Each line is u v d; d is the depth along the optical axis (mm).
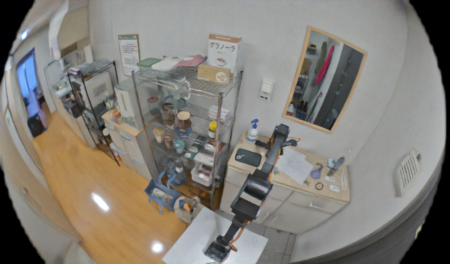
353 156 1006
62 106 1777
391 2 257
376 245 387
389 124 629
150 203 1486
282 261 1199
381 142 688
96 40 1387
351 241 569
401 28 323
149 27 1073
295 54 829
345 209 843
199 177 1379
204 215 861
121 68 1477
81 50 1561
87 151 1992
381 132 712
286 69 906
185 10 903
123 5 1003
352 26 566
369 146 831
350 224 688
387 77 589
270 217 1258
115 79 1628
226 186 1192
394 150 525
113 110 1451
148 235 1326
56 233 664
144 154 1440
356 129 889
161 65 887
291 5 667
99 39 1358
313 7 618
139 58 1291
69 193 1379
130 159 1662
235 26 869
